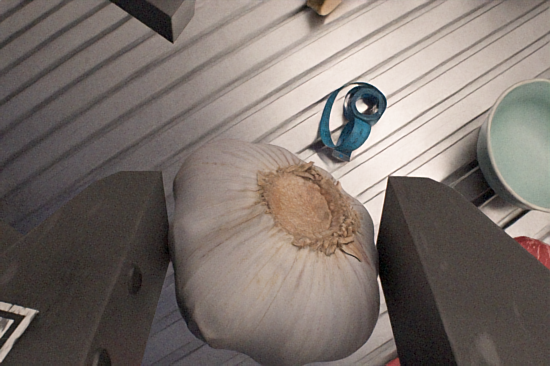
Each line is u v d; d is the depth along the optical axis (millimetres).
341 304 92
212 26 463
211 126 442
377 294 98
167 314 416
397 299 94
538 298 72
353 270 95
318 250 93
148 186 99
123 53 469
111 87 453
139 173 104
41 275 74
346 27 455
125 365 78
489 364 60
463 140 434
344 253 96
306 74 456
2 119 450
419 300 80
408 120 438
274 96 457
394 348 408
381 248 111
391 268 101
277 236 91
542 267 79
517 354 62
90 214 90
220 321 89
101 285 72
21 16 468
